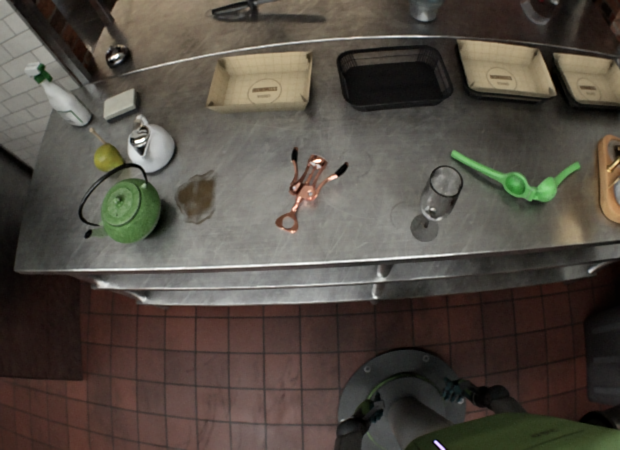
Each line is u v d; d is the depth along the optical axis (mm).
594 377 1324
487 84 853
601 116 798
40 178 936
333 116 870
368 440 1425
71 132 972
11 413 1639
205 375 1634
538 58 819
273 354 1636
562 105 820
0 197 1286
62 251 847
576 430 318
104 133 948
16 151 1331
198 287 1164
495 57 864
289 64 910
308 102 891
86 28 2624
